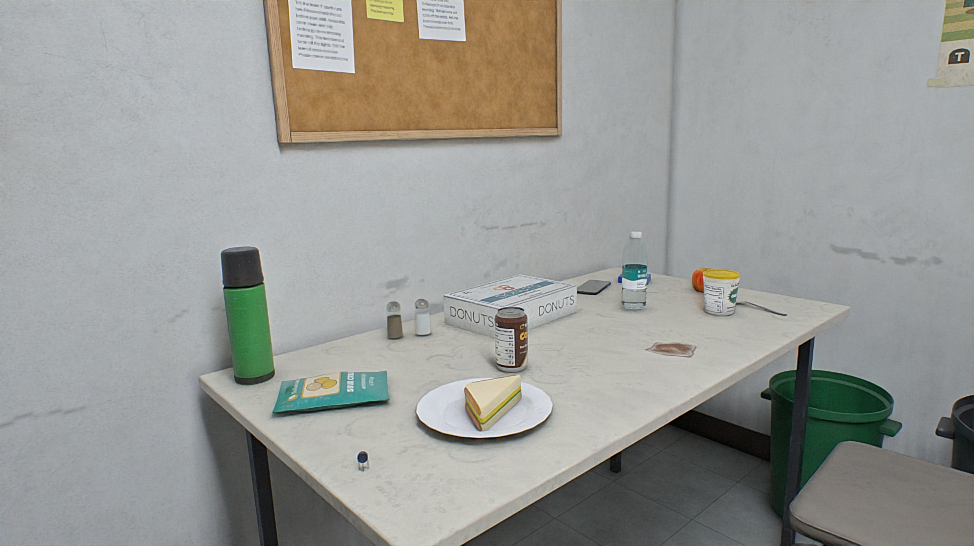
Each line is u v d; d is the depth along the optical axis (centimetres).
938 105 168.1
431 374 120.7
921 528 112.2
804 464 178.2
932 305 177.1
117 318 115.0
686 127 225.6
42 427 109.5
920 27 168.2
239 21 121.7
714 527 186.9
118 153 111.1
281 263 135.0
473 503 77.8
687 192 229.8
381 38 141.6
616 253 218.4
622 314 157.1
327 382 110.4
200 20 116.9
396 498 79.3
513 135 173.1
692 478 213.7
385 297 154.8
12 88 99.8
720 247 223.6
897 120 175.9
